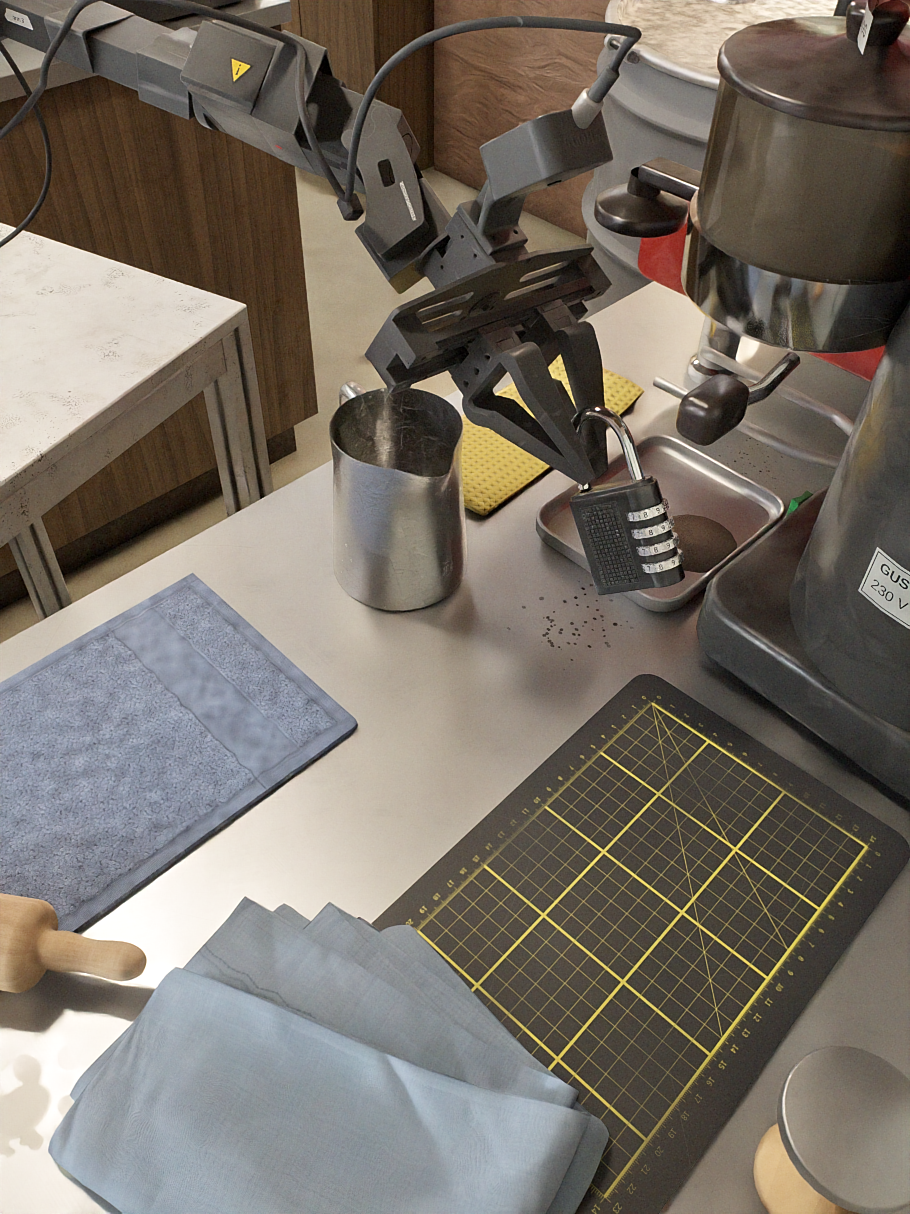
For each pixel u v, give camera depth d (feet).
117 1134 1.419
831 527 1.782
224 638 2.113
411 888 1.733
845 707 1.838
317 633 2.144
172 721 1.963
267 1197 1.350
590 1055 1.546
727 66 1.528
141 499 6.366
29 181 4.831
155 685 2.023
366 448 2.197
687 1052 1.551
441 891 1.730
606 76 1.440
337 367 8.054
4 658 2.087
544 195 9.663
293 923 1.666
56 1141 1.421
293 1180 1.368
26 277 3.298
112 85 4.866
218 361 3.191
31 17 1.888
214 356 3.164
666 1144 1.462
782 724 1.994
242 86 1.725
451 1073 1.478
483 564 2.293
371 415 2.138
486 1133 1.404
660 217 1.916
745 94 1.490
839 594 1.771
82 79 4.753
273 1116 1.431
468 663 2.092
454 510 2.088
